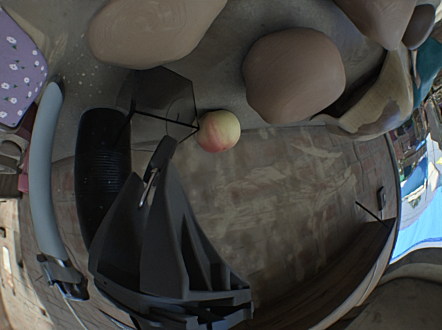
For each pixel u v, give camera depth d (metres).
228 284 0.073
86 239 0.096
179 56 0.081
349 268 0.259
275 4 0.089
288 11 0.097
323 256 0.365
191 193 0.321
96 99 0.138
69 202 0.206
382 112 0.188
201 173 0.342
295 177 0.419
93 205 0.114
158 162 0.089
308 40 0.091
